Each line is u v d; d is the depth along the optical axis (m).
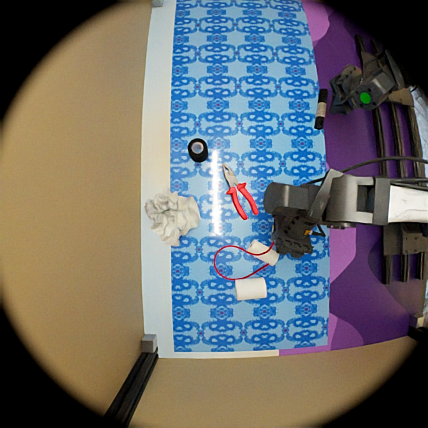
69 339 0.280
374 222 0.267
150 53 0.630
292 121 0.622
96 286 0.370
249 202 0.594
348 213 0.284
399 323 0.602
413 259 0.610
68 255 0.298
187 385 0.481
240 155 0.618
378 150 0.614
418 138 0.628
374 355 0.538
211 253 0.607
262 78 0.627
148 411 0.388
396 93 0.593
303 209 0.335
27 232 0.223
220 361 0.581
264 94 0.625
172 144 0.618
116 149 0.460
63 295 0.280
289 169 0.617
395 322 0.602
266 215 0.612
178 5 0.637
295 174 0.616
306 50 0.632
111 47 0.403
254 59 0.629
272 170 0.617
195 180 0.614
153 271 0.605
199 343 0.597
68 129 0.296
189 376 0.516
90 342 0.332
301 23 0.636
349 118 0.625
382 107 0.628
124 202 0.503
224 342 0.598
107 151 0.420
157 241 0.609
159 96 0.624
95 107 0.367
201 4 0.637
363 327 0.602
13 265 0.198
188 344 0.597
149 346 0.562
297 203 0.326
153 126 0.621
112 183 0.444
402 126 0.626
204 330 0.599
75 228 0.318
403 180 0.247
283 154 0.618
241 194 0.614
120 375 0.423
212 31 0.633
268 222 0.611
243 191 0.592
